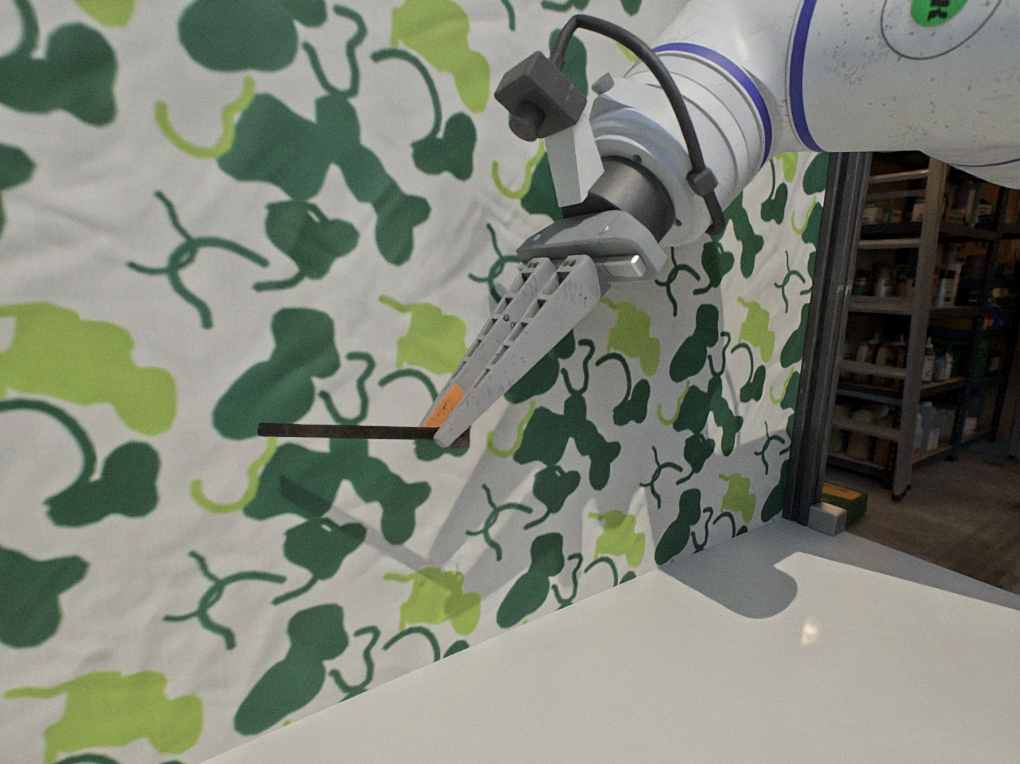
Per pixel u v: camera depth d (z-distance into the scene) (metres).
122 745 0.295
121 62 0.247
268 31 0.277
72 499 0.264
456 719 0.354
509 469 0.414
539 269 0.315
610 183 0.295
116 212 0.255
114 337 0.262
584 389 0.445
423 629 0.394
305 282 0.307
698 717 0.362
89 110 0.244
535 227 0.390
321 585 0.344
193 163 0.268
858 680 0.401
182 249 0.272
